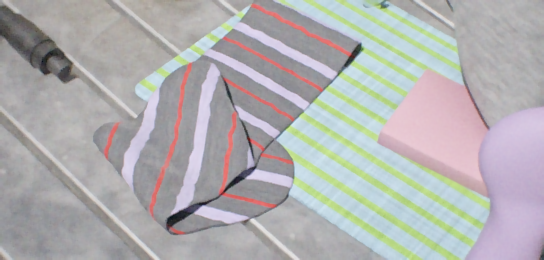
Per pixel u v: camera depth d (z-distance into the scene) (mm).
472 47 678
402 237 626
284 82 704
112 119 662
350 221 628
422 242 625
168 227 600
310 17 744
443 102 701
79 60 697
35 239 587
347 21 765
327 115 691
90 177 625
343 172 656
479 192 659
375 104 706
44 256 580
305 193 639
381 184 654
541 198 489
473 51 677
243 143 637
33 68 684
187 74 673
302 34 734
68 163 631
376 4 783
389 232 627
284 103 689
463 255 623
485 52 668
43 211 602
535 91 663
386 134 671
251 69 708
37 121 651
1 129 642
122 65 699
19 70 681
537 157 473
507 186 489
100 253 587
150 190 606
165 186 609
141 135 647
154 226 606
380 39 756
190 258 594
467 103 704
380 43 753
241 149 634
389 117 699
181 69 678
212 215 615
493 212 507
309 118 687
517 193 490
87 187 619
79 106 666
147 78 691
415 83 727
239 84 696
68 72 674
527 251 506
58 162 631
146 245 596
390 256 614
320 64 720
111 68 696
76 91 675
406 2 796
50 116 656
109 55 705
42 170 624
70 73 686
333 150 669
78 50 703
